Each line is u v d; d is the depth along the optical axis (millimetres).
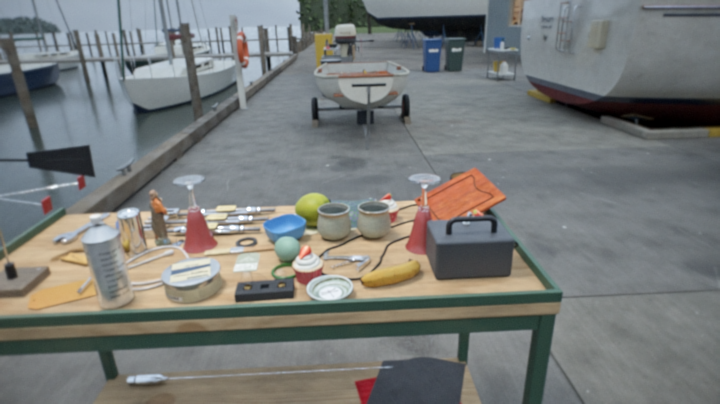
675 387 1781
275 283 958
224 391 1531
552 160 4649
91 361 2010
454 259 969
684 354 1952
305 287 977
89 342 897
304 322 892
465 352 1620
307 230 1243
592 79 5876
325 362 1965
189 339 905
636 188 3835
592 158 4678
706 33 4901
